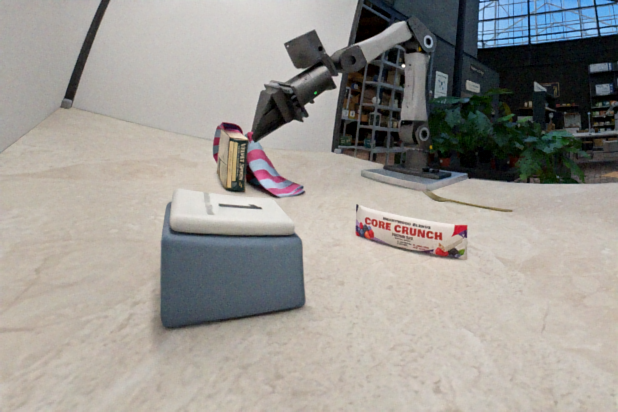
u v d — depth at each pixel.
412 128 0.664
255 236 0.100
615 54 10.047
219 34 0.572
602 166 5.023
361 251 0.211
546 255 0.240
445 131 3.593
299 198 0.322
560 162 5.074
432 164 2.605
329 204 0.335
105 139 0.147
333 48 1.008
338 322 0.093
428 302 0.142
